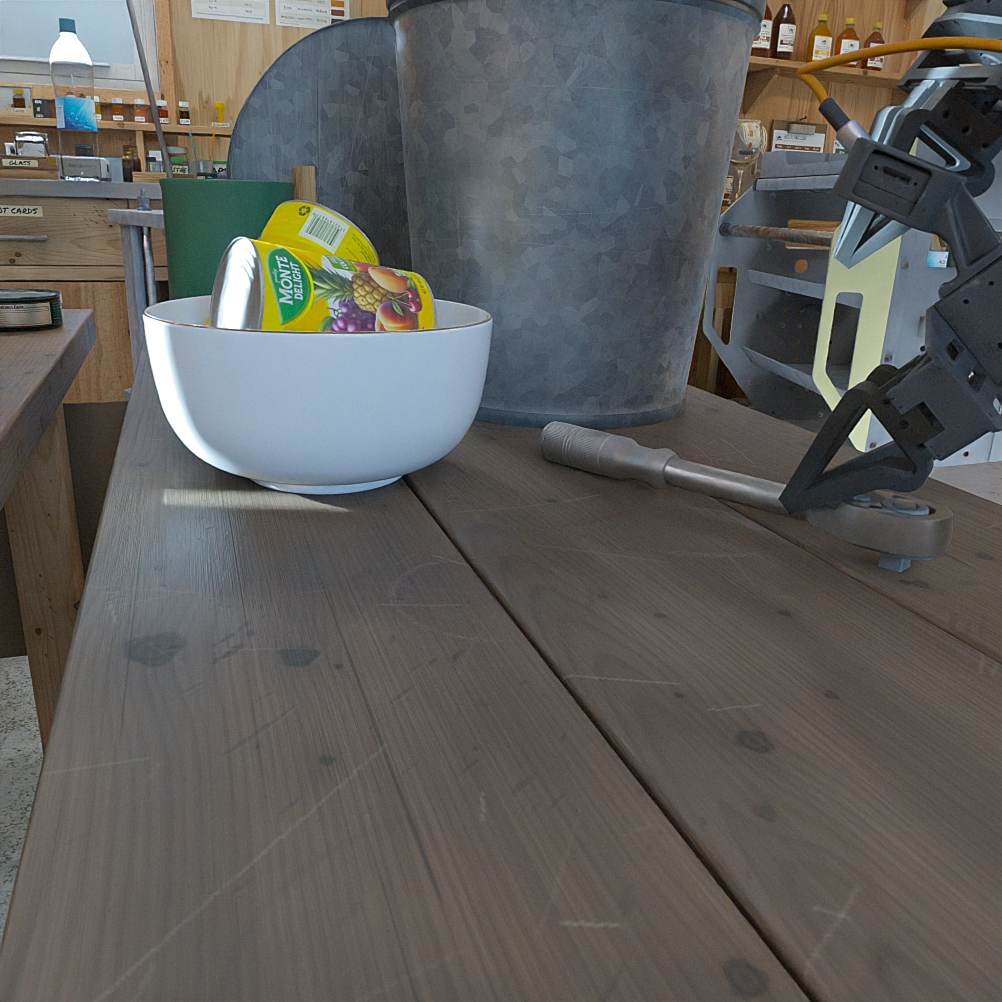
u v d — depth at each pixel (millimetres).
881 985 196
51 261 1980
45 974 190
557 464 585
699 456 618
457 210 642
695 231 660
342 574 401
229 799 249
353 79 875
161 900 212
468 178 627
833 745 286
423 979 194
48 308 855
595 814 249
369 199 926
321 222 540
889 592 406
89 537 1063
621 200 615
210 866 224
